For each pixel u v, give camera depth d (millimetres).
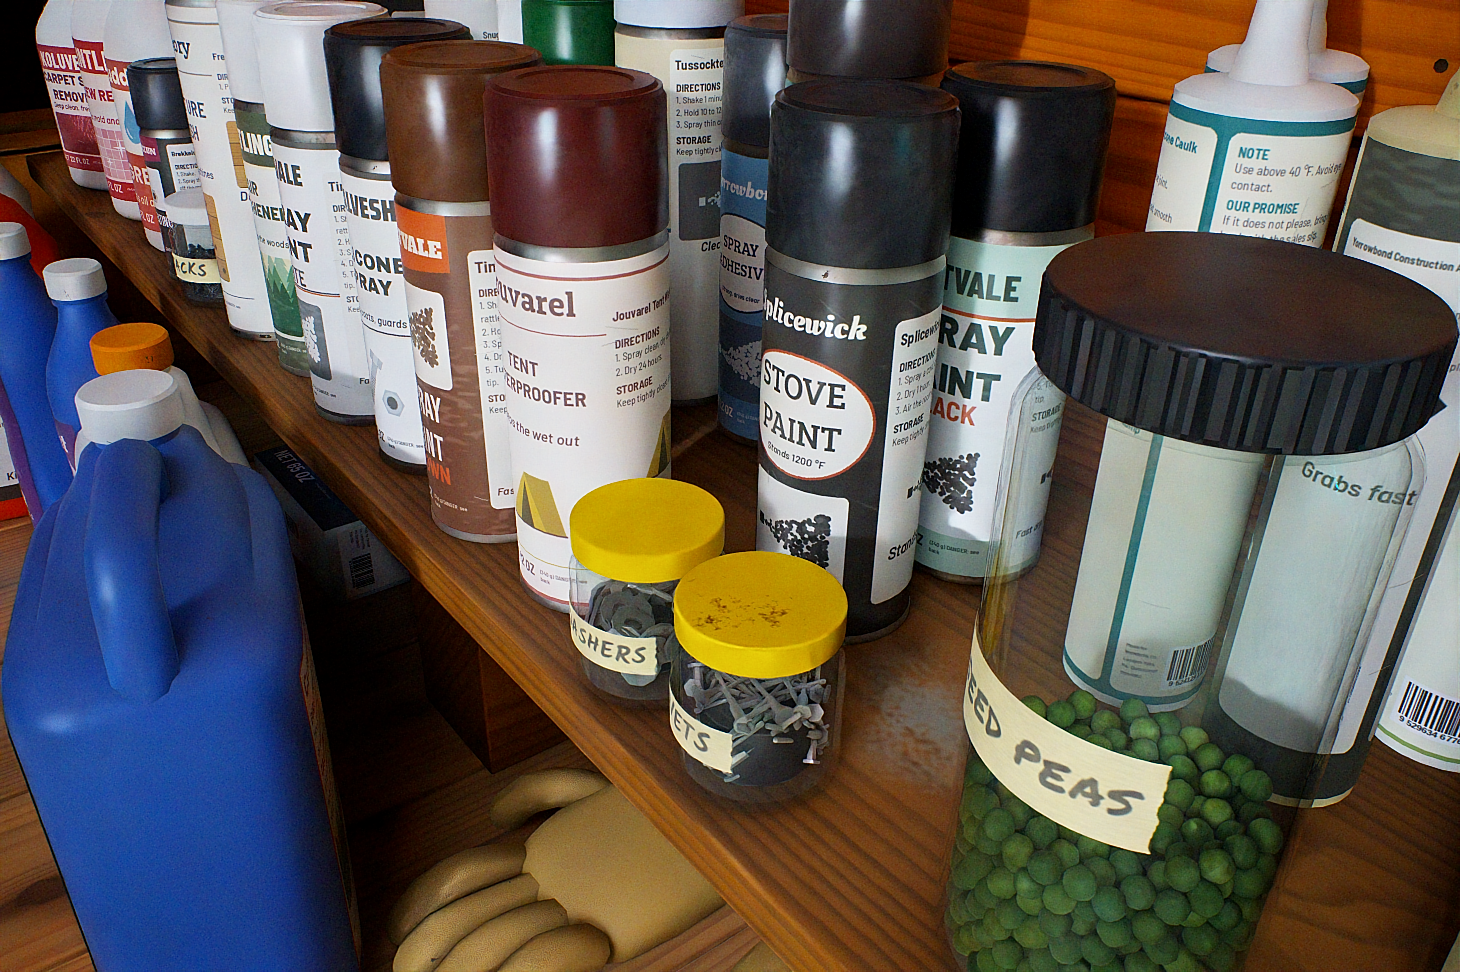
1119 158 508
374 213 519
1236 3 449
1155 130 491
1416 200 300
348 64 490
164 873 454
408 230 467
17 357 789
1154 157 495
